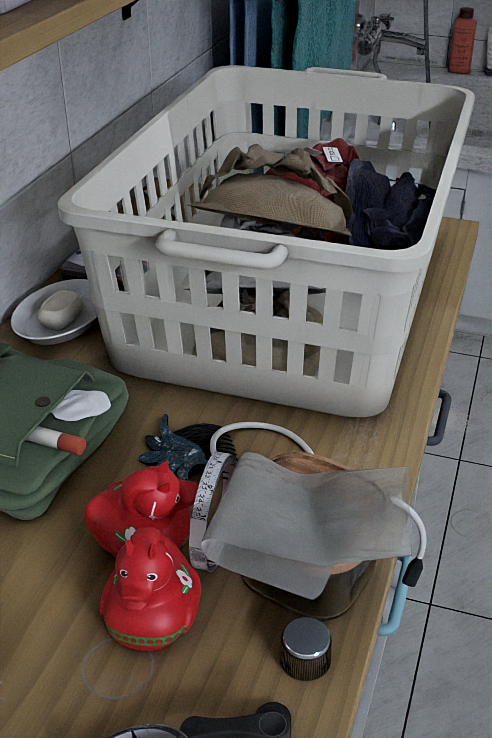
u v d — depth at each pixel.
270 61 1.468
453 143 0.903
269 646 0.629
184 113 1.034
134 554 0.591
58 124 1.033
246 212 0.847
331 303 0.754
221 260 0.711
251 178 0.898
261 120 1.517
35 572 0.687
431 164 1.113
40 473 0.733
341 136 1.131
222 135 1.160
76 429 0.780
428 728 1.498
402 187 0.996
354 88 1.096
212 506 0.747
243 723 0.538
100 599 0.665
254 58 1.396
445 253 1.124
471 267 2.388
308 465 0.684
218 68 1.123
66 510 0.743
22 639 0.634
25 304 0.989
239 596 0.667
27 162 0.983
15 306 1.017
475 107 2.773
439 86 1.062
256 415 0.850
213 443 0.791
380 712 1.525
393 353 0.786
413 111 1.087
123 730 0.555
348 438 0.821
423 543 0.754
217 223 1.175
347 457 0.799
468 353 2.445
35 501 0.726
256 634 0.638
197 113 1.073
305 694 0.596
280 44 1.379
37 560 0.697
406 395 0.875
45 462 0.743
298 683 0.603
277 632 0.639
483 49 2.748
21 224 0.996
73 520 0.734
